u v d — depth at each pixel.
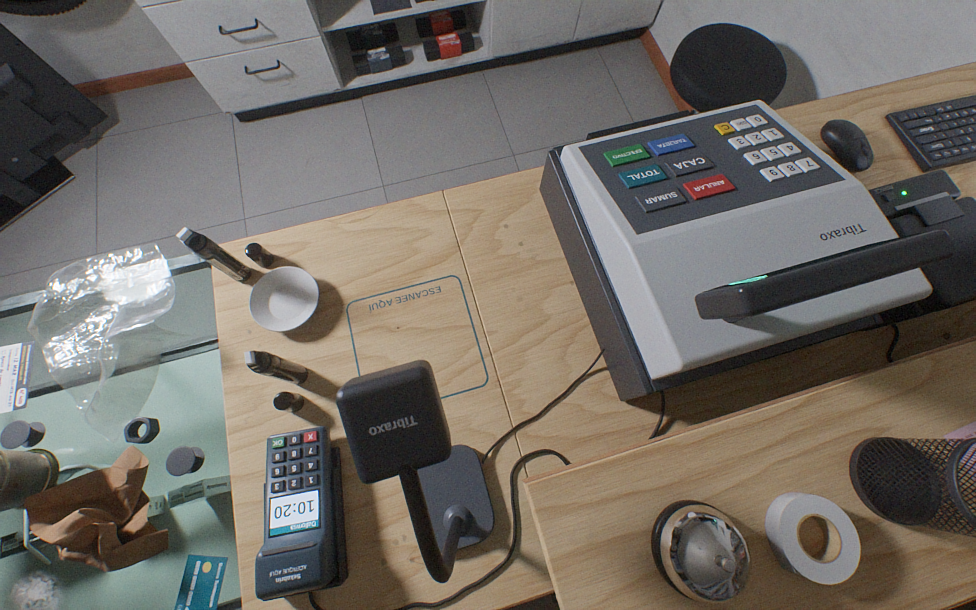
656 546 0.378
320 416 0.596
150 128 1.870
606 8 1.801
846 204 0.497
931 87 0.801
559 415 0.600
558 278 0.668
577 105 1.936
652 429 0.595
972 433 0.424
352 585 0.531
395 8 1.610
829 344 0.638
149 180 1.784
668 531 0.370
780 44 1.377
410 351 0.628
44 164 1.716
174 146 1.841
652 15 1.904
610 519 0.396
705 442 0.419
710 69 1.202
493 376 0.617
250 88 1.681
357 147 1.849
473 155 1.841
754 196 0.506
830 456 0.416
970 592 0.380
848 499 0.403
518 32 1.789
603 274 0.557
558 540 0.390
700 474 0.409
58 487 0.508
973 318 0.653
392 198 1.768
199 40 1.459
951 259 0.536
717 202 0.504
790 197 0.502
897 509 0.398
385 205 0.707
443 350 0.629
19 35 1.634
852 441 0.421
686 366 0.437
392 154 1.839
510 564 0.540
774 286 0.342
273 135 1.865
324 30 1.588
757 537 0.392
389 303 0.651
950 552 0.390
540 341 0.634
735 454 0.415
